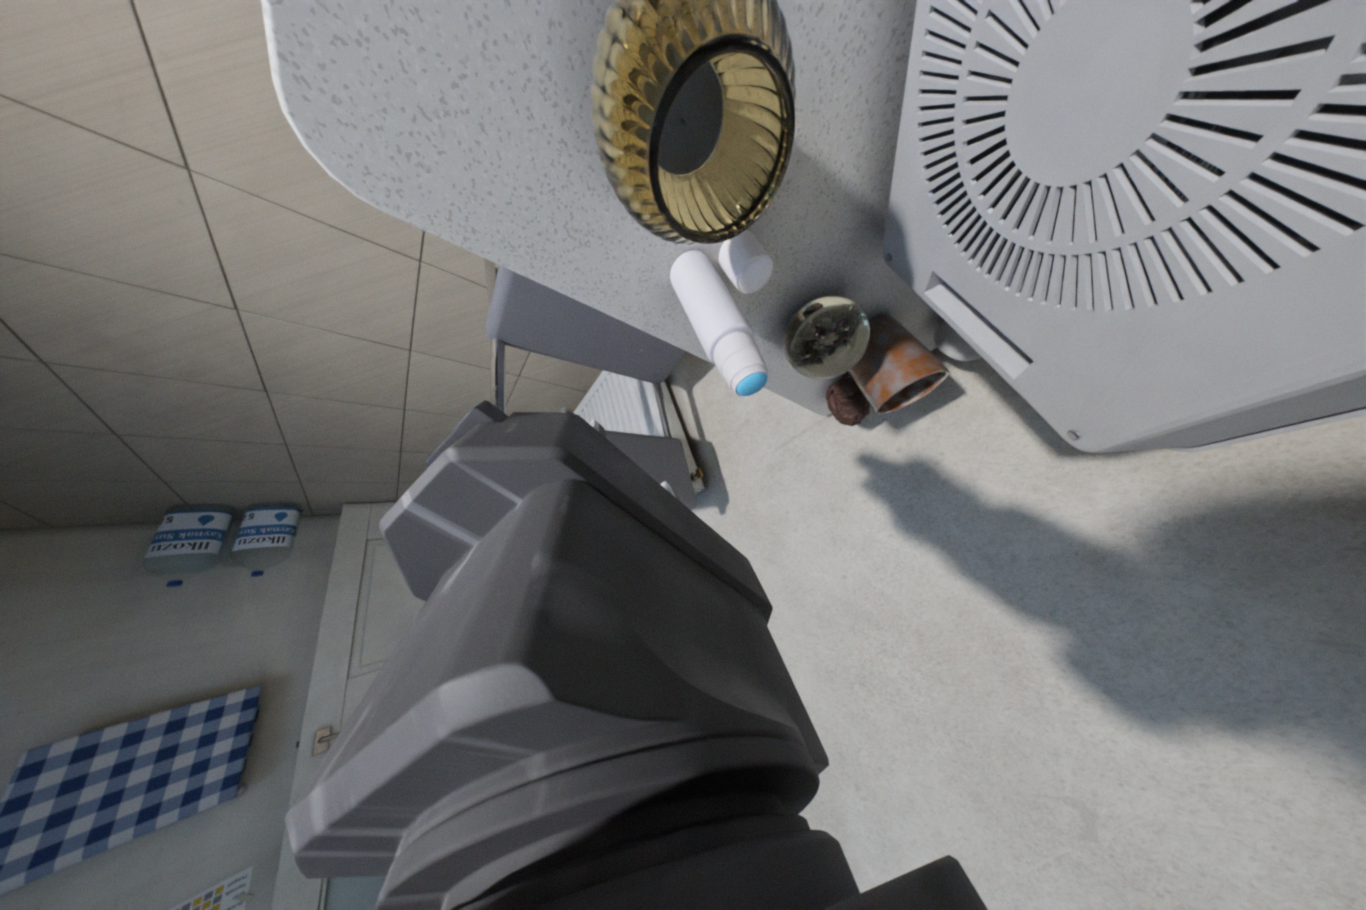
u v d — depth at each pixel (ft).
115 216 1.645
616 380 3.330
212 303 2.144
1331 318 0.220
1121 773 1.020
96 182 1.525
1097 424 0.447
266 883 3.114
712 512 2.564
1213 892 0.871
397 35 0.313
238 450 3.312
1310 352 0.237
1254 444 0.902
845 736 1.680
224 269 2.008
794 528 2.028
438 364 3.248
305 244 2.047
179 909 2.768
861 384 1.117
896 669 1.543
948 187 0.479
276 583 4.262
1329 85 0.178
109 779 2.772
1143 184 0.279
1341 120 0.181
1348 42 0.167
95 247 1.714
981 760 1.281
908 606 1.534
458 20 0.317
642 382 2.940
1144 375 0.358
